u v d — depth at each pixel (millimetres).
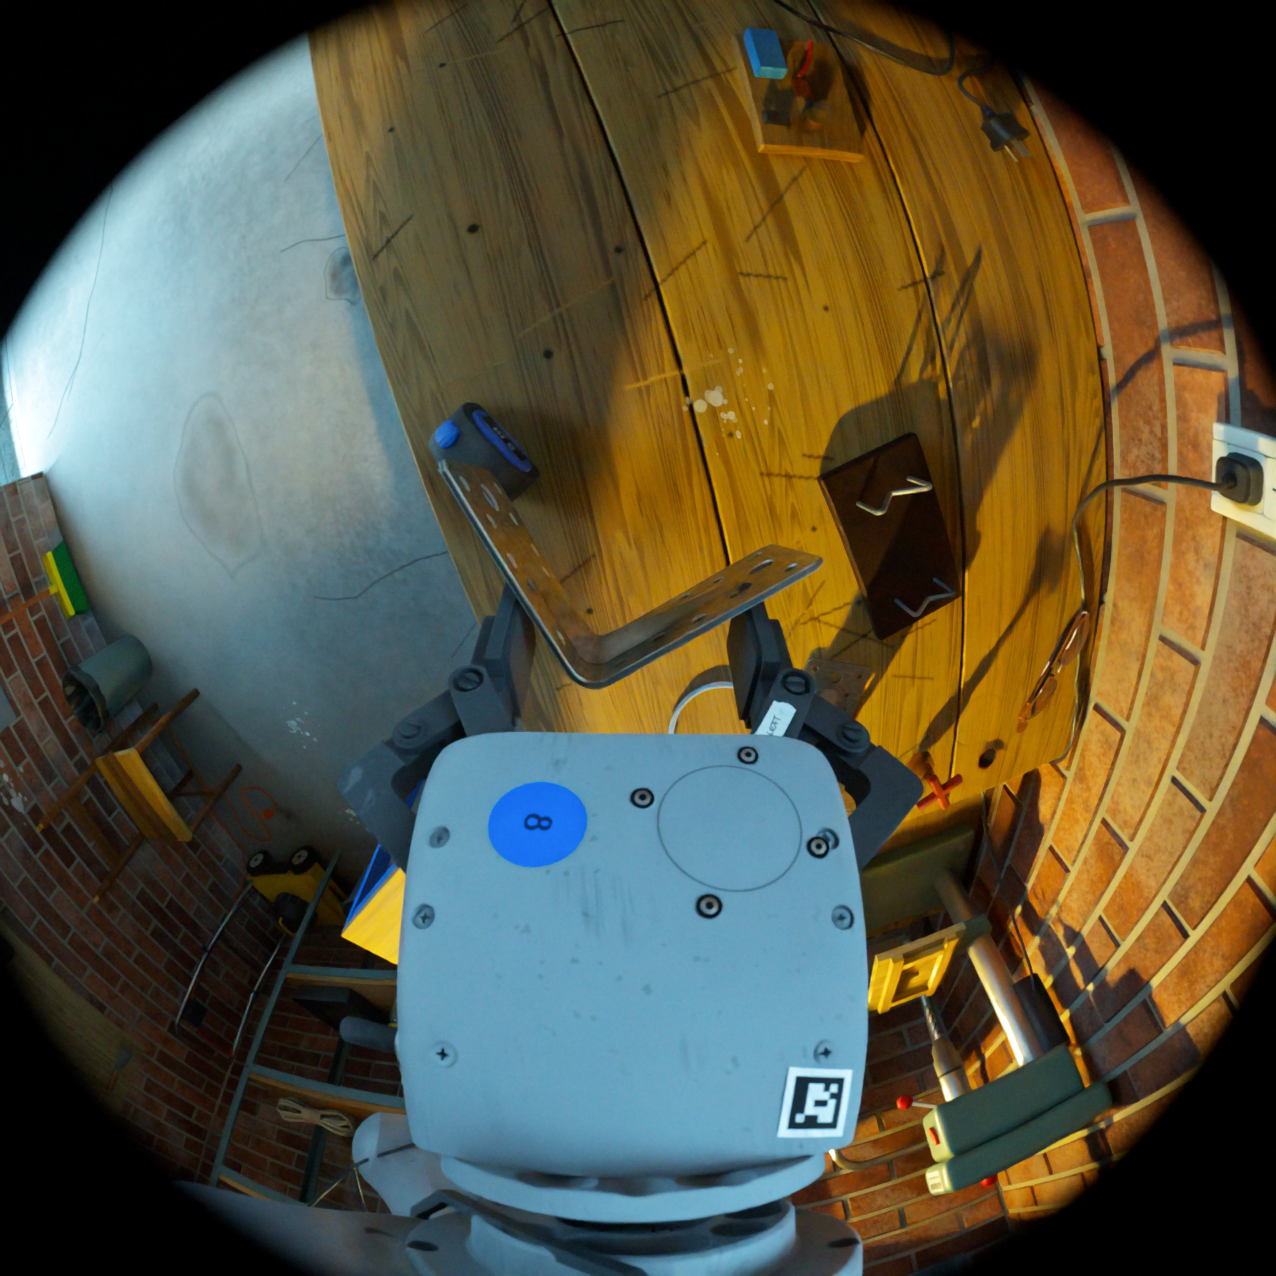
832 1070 66
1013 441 334
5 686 790
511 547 172
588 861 95
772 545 209
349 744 1522
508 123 222
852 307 294
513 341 305
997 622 411
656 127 229
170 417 998
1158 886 320
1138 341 232
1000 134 183
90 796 1091
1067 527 367
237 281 854
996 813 722
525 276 283
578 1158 54
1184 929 266
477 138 226
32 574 945
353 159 220
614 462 347
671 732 445
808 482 355
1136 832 372
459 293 285
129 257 707
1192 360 185
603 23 174
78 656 1157
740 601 162
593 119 224
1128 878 376
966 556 382
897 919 844
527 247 273
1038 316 280
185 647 1340
